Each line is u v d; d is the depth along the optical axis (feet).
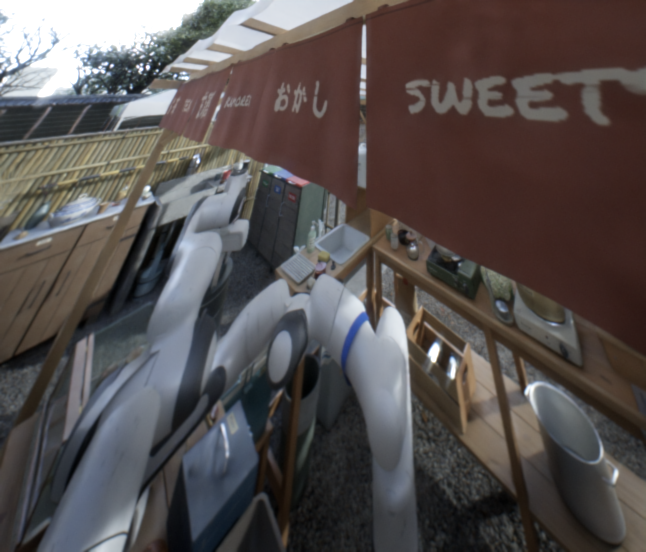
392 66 0.905
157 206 8.261
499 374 3.837
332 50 1.276
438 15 0.851
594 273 0.427
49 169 7.869
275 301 2.268
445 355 4.963
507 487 3.511
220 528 1.920
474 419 4.128
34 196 7.561
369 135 0.862
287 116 1.334
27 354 6.344
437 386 4.339
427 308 6.854
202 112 2.608
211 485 2.049
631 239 0.406
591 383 3.286
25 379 5.788
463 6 0.787
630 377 3.361
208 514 1.923
